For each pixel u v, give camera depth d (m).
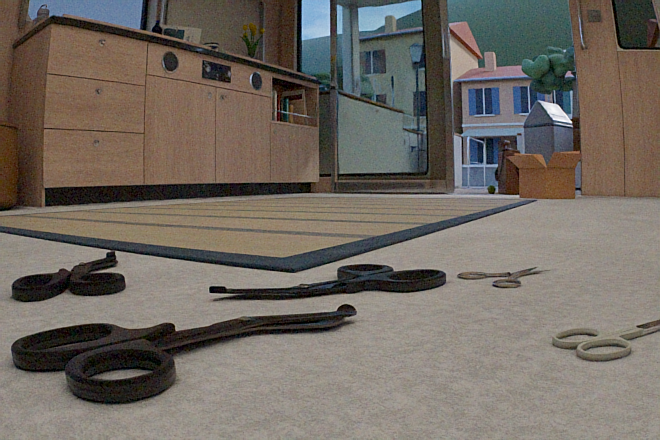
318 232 0.741
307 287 0.339
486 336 0.238
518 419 0.145
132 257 0.516
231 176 2.865
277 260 0.471
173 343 0.212
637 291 0.307
